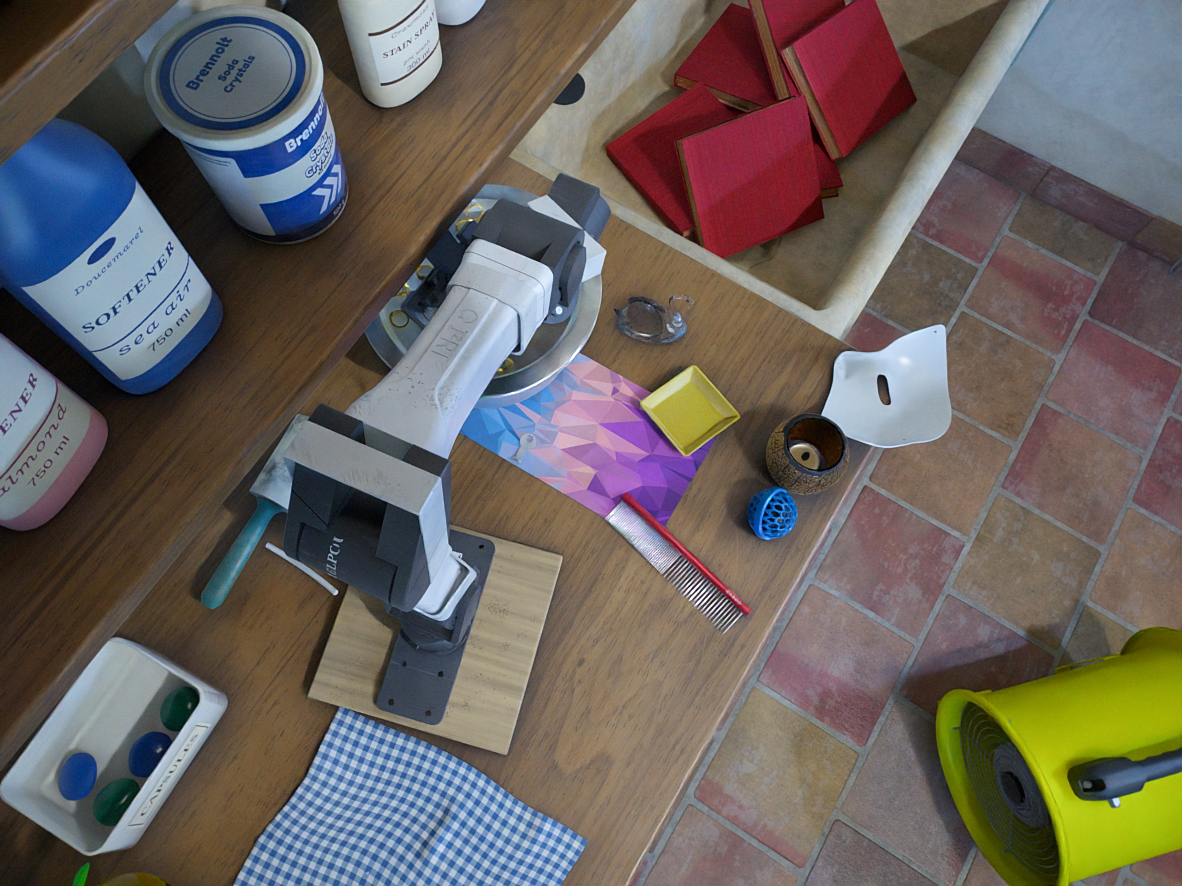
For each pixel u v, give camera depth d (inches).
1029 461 79.26
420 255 26.88
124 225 19.93
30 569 22.82
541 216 26.16
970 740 66.92
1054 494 78.21
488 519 39.78
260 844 34.91
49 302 19.69
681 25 59.43
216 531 39.34
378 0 24.44
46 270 18.90
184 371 24.85
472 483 40.36
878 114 57.16
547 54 29.06
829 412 41.25
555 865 34.88
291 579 38.66
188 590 38.41
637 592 38.76
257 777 35.83
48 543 23.07
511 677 36.69
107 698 36.62
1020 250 86.96
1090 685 59.95
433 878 34.59
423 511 20.32
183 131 21.55
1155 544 76.80
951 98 51.19
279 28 22.80
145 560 22.96
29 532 23.16
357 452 20.76
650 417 41.63
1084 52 75.03
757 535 38.83
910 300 84.77
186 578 38.59
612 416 41.61
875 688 72.08
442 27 29.37
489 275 24.41
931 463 79.01
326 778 35.79
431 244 27.14
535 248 25.57
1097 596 75.10
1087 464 79.25
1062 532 77.02
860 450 41.30
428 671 36.33
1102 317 84.55
